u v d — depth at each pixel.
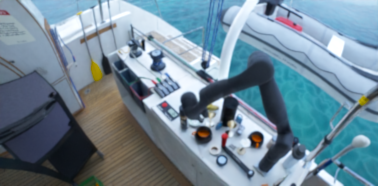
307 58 1.572
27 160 1.027
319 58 1.490
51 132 1.216
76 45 2.128
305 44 1.596
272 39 1.808
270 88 0.650
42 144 1.123
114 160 1.784
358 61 1.842
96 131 2.035
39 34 1.294
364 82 1.206
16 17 1.157
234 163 1.007
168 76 1.506
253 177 0.936
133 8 3.365
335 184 1.017
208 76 1.524
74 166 1.450
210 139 1.091
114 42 2.637
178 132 1.158
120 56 1.838
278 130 0.785
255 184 0.902
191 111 0.692
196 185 1.506
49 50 1.434
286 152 0.742
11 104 0.965
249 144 0.984
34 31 1.258
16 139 1.147
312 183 1.148
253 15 1.981
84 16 2.650
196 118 0.892
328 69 1.425
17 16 1.157
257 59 0.560
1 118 0.879
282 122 0.679
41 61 1.420
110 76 2.806
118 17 2.446
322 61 1.467
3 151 1.611
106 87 2.617
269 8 2.255
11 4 1.117
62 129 1.257
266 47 1.916
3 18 1.129
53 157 1.478
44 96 1.035
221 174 0.957
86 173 1.592
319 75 1.506
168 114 1.254
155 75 1.604
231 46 1.472
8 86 1.104
